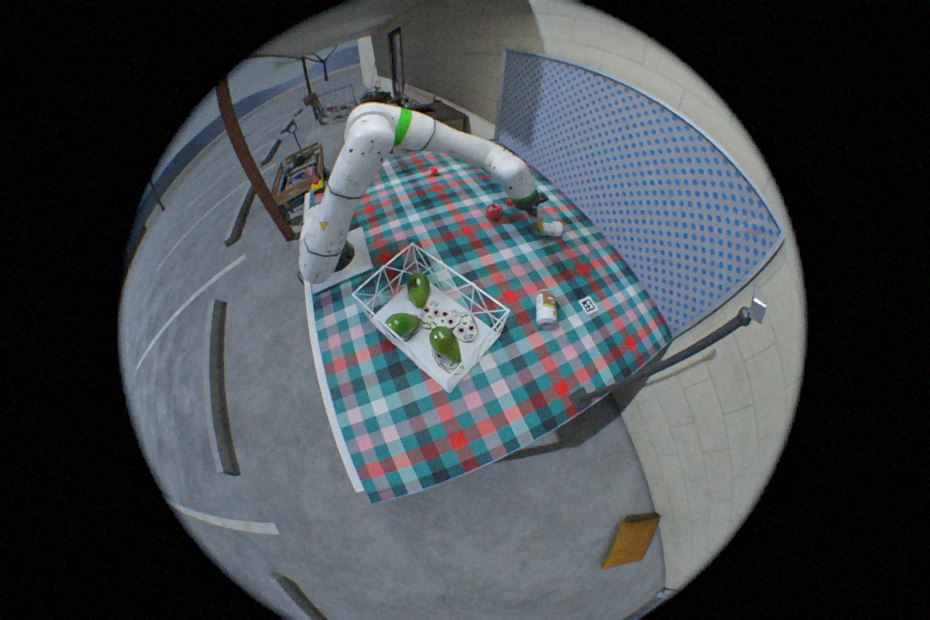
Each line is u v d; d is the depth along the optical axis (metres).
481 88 1.230
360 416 0.669
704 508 0.525
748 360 0.413
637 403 1.170
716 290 0.519
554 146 0.993
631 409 1.234
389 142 0.389
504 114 1.168
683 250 0.618
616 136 0.636
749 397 0.397
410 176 1.156
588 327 0.802
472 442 0.649
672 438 0.894
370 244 0.942
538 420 0.675
